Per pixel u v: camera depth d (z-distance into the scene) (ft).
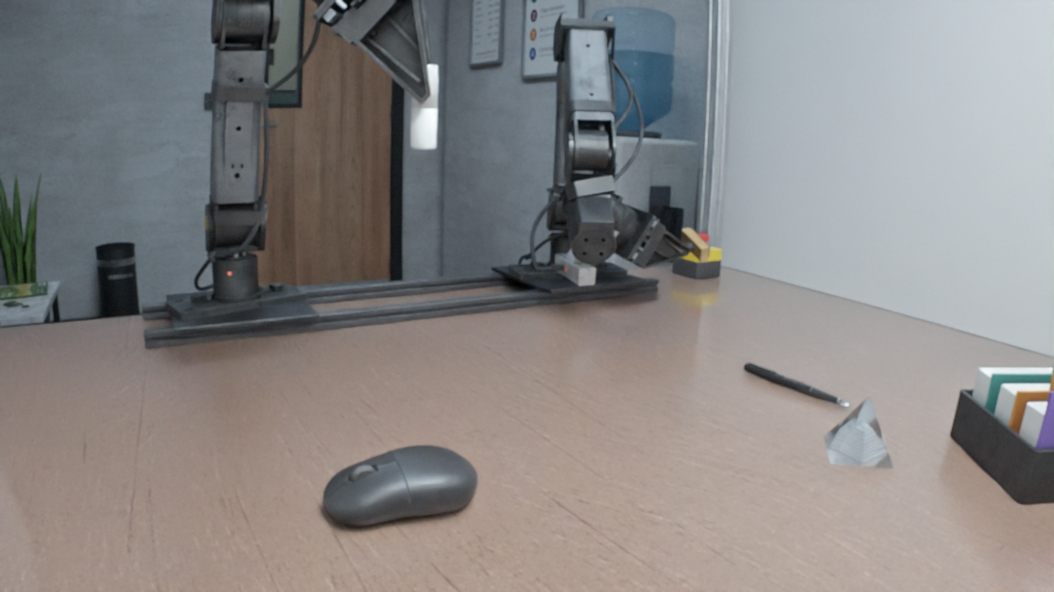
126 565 1.220
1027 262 2.815
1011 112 2.802
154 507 1.462
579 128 3.229
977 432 1.759
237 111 2.581
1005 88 2.810
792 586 1.271
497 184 11.113
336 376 2.422
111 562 1.219
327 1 1.641
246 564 1.299
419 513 1.508
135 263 9.909
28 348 2.448
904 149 3.405
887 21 3.365
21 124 9.029
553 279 3.712
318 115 11.553
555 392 2.356
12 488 1.417
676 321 3.287
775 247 4.299
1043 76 2.621
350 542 1.423
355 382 2.375
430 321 3.163
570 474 1.781
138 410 1.994
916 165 3.350
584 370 2.581
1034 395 1.573
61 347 2.502
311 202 11.818
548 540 1.471
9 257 8.411
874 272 3.663
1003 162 2.882
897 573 1.269
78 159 9.654
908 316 3.471
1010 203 2.873
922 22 3.170
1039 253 2.752
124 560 1.236
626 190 6.586
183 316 2.704
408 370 2.519
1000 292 2.964
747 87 4.353
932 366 2.634
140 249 10.482
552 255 3.811
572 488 1.707
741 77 4.386
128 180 10.160
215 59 2.513
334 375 2.431
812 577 1.295
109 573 1.181
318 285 12.180
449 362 2.623
